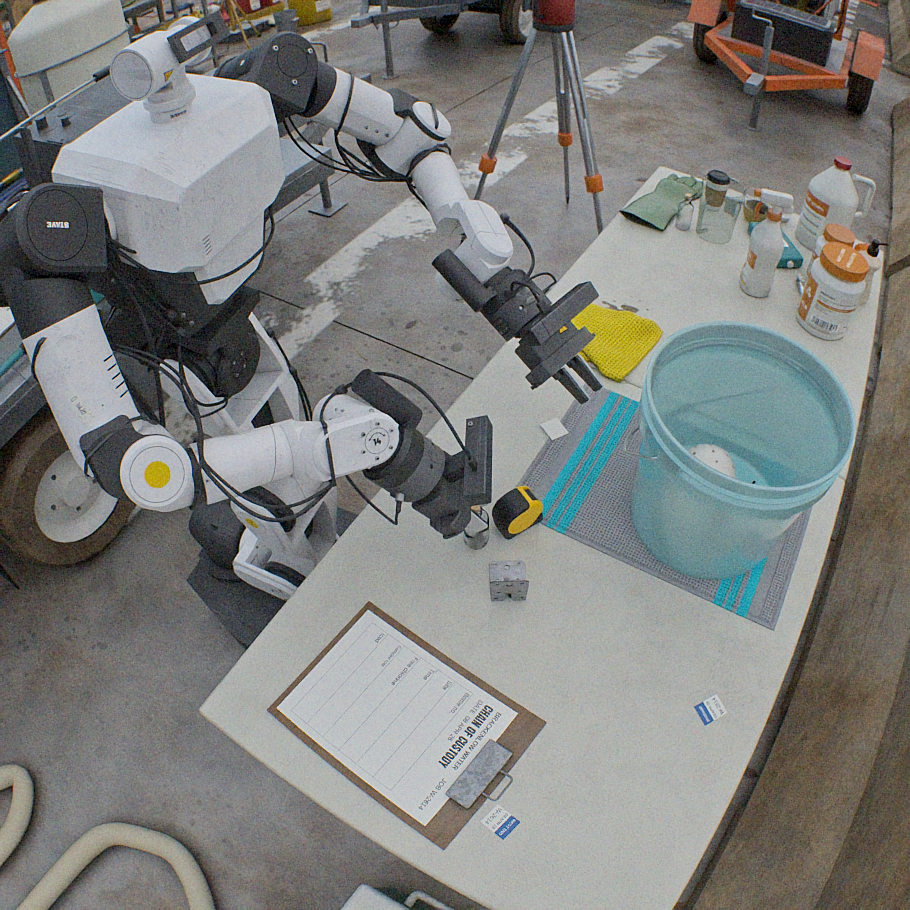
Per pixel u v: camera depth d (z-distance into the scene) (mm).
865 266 1179
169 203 611
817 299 1253
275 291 2640
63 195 528
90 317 582
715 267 1469
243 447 711
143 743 1490
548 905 681
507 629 940
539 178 3155
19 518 1501
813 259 1390
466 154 3348
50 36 1554
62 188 527
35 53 1582
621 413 1186
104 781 1409
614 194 3050
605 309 1343
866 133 3812
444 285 963
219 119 650
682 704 850
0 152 1703
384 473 819
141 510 1971
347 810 773
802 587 950
